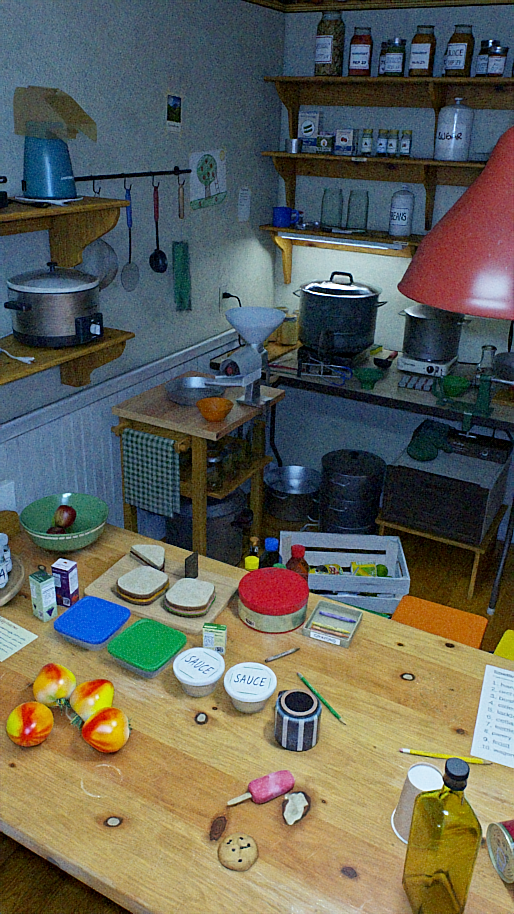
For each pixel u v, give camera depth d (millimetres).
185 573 1845
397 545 3046
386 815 1279
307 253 3598
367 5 3079
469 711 1513
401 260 3384
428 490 2998
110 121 2446
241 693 1464
